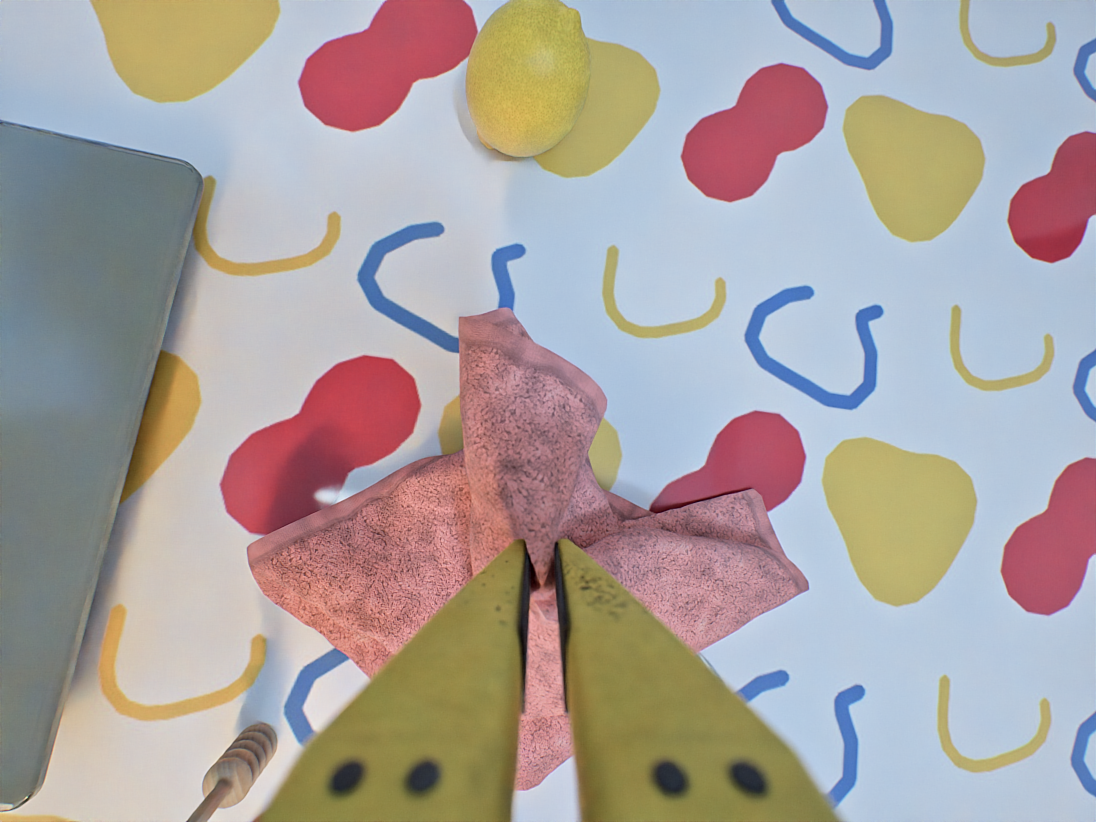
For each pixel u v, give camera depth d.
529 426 0.142
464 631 0.086
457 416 0.228
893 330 0.259
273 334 0.222
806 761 0.232
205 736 0.203
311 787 0.052
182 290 0.219
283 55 0.234
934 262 0.266
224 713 0.205
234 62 0.231
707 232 0.252
